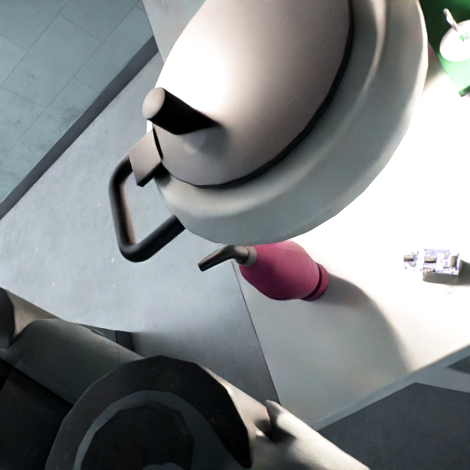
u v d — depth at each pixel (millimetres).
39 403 58
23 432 57
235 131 213
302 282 445
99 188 2368
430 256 418
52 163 2735
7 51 2184
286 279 436
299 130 190
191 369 51
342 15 193
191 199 227
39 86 2359
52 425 56
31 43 2186
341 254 488
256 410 54
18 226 2796
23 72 2282
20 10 2064
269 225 205
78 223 2398
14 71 2266
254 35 223
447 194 438
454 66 456
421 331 419
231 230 216
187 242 1866
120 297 2028
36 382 59
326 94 186
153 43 2339
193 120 233
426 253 421
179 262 1863
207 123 226
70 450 52
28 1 2045
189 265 1824
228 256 412
